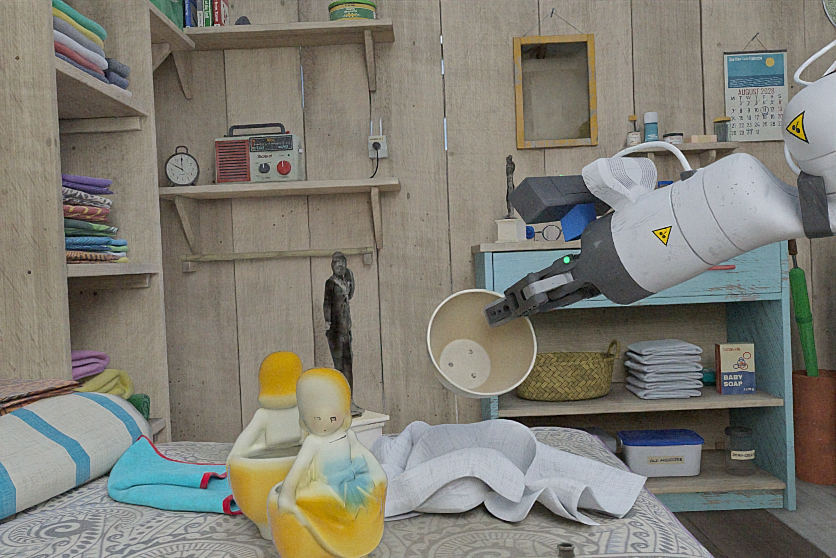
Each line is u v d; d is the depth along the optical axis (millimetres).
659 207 588
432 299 2825
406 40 2802
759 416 2554
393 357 2833
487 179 2814
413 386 2835
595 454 1046
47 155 1321
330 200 2820
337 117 2812
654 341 2614
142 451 1043
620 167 616
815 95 501
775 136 2776
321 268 2827
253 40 2705
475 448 767
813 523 2255
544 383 2467
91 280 1797
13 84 1319
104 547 758
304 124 2846
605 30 2795
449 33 2801
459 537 752
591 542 723
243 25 2597
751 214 544
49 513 882
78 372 1514
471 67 2803
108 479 971
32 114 1320
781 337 2369
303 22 2595
